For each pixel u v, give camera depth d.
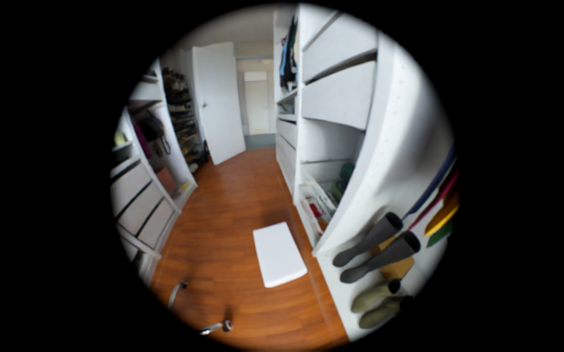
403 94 0.109
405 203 0.415
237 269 0.514
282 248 0.467
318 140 0.669
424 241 0.267
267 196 1.097
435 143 0.221
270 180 1.337
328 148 0.722
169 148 0.803
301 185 0.851
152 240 0.409
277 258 0.424
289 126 0.779
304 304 0.360
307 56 0.311
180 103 1.126
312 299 0.379
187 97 1.134
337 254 0.514
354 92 0.187
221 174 1.468
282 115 0.951
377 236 0.358
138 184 0.386
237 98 1.643
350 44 0.127
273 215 0.898
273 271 0.373
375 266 0.339
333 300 0.358
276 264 0.400
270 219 0.862
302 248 0.653
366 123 0.188
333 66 0.220
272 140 3.042
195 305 0.270
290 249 0.462
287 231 0.547
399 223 0.316
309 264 0.557
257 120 3.622
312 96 0.378
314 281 0.465
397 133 0.163
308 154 0.715
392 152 0.195
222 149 1.764
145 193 0.442
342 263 0.459
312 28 0.254
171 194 0.895
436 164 0.232
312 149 0.699
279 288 0.439
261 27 0.770
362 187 0.238
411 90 0.103
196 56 0.692
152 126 0.531
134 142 0.339
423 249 0.260
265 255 0.434
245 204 0.997
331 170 0.853
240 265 0.539
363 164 0.213
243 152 2.231
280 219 0.864
